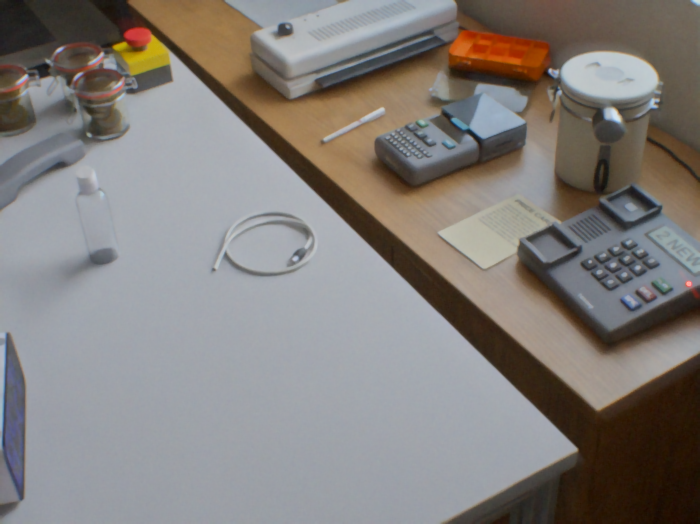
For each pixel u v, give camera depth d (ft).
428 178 5.159
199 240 4.530
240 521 3.406
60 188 4.869
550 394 4.303
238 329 4.095
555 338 4.338
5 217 4.716
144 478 3.557
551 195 5.084
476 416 3.704
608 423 4.194
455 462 3.552
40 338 4.104
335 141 5.521
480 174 5.241
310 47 5.772
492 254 4.754
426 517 3.387
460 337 4.009
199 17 6.666
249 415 3.753
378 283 4.267
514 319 4.435
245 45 6.360
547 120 5.588
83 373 3.948
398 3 6.129
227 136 5.144
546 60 5.891
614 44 5.626
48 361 4.005
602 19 5.631
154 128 5.228
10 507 3.488
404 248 4.873
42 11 10.980
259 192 4.778
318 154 5.436
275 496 3.476
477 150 5.236
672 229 4.591
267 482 3.522
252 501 3.465
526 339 4.341
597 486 4.437
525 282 4.610
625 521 4.782
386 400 3.780
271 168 4.919
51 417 3.786
